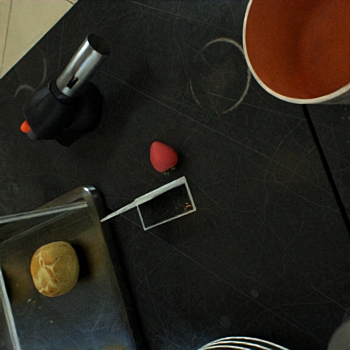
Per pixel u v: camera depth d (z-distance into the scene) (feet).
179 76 1.312
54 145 1.756
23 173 1.924
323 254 1.085
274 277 1.178
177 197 1.368
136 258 1.518
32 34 6.981
